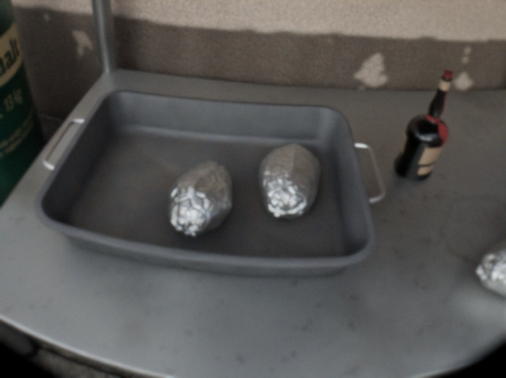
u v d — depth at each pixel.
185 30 0.737
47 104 0.843
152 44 0.754
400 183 0.448
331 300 0.285
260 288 0.302
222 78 0.767
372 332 0.241
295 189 0.377
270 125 0.526
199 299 0.284
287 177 0.390
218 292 0.294
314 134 0.526
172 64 0.766
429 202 0.408
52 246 0.312
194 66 0.763
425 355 0.201
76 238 0.300
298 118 0.523
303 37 0.723
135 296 0.276
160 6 0.724
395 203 0.414
